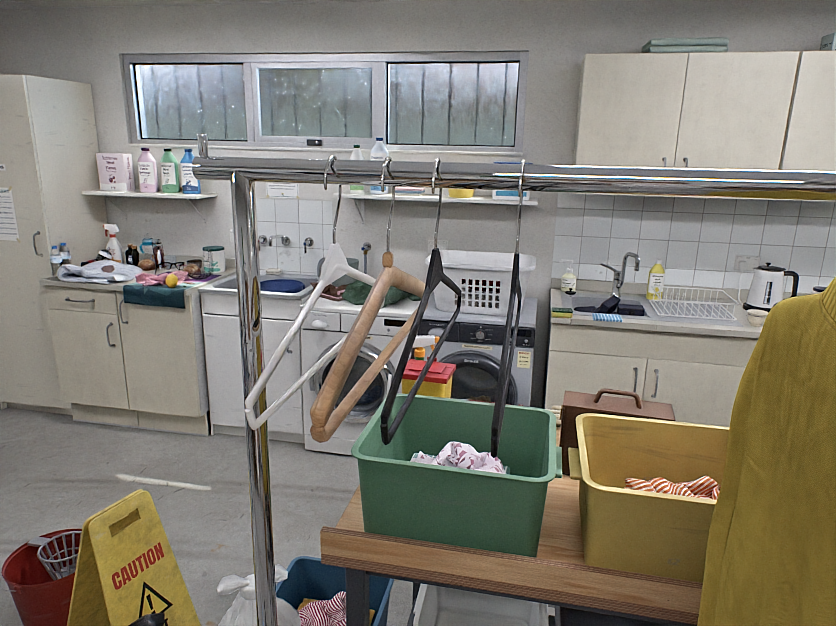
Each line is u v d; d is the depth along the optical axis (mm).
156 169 3627
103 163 3656
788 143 2741
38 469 3164
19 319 3616
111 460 3263
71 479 3077
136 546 1854
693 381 2820
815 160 2737
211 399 3477
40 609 2035
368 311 551
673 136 2828
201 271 3679
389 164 587
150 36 3536
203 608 2249
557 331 2890
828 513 558
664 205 3197
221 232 3766
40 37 3677
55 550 2263
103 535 1770
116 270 3507
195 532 2680
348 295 3245
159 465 3221
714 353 2768
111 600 1767
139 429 3613
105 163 3652
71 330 3463
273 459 3301
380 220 3539
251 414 465
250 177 618
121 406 3530
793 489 633
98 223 3816
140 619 1072
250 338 665
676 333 2779
